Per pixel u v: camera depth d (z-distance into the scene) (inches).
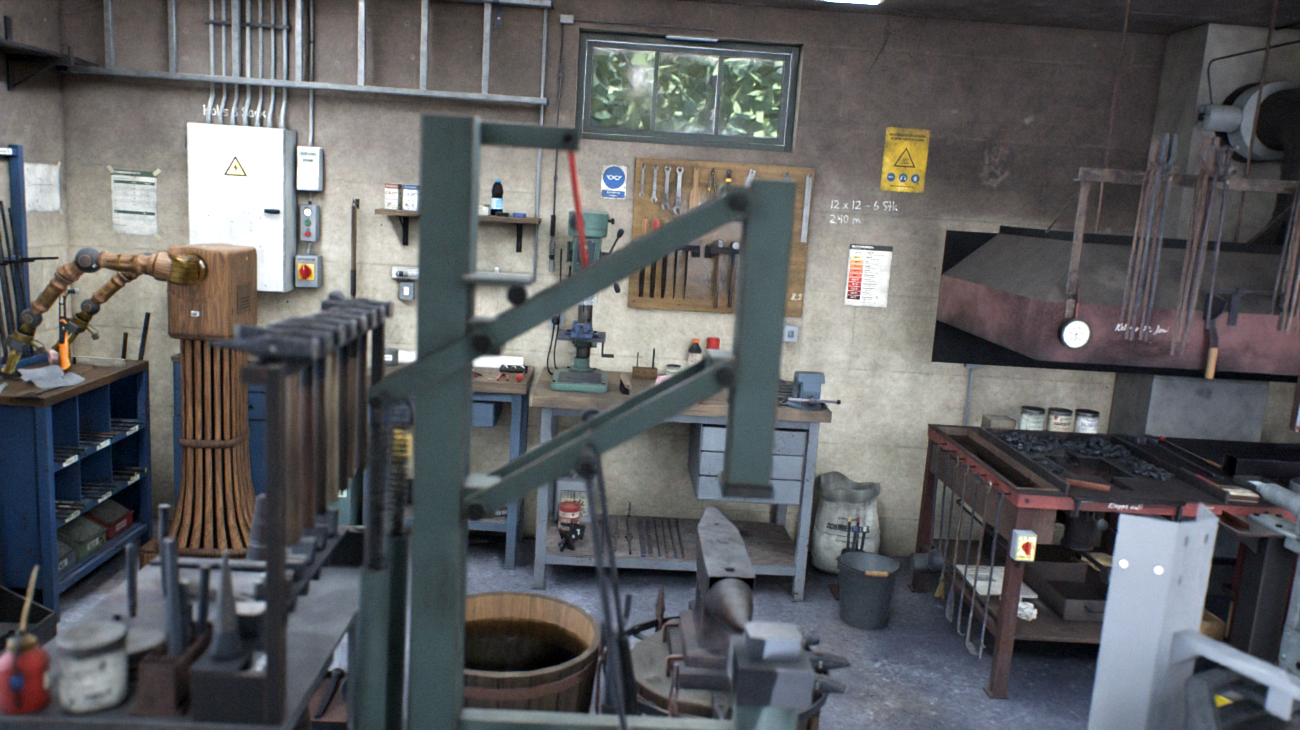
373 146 181.30
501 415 190.84
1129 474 150.55
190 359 151.95
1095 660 156.87
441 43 178.46
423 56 175.00
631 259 66.17
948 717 136.23
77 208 181.76
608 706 90.67
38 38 169.88
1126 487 144.22
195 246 149.59
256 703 63.25
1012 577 139.51
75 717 63.15
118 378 161.01
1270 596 131.16
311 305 186.09
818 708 102.45
